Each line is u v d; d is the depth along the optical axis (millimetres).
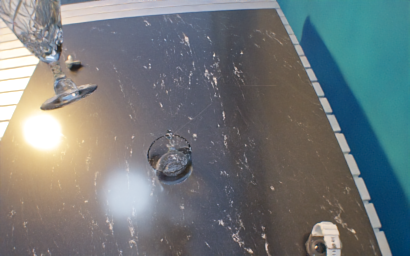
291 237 450
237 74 713
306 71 715
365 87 772
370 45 725
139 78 712
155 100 659
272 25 860
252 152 559
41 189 513
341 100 924
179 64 744
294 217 472
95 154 564
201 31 845
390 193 678
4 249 435
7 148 577
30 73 748
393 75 640
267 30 842
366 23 730
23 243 445
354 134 854
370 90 748
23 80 729
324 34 1006
